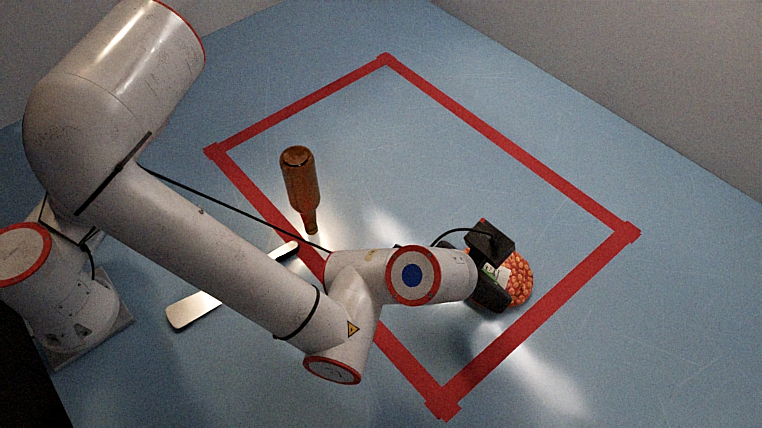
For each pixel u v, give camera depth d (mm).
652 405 846
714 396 853
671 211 1082
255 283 584
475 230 744
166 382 880
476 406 850
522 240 1044
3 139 1237
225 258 564
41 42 1199
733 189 1115
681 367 883
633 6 1078
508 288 941
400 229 1064
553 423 832
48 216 819
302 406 854
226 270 566
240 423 839
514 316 945
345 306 679
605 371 882
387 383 875
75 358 902
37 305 799
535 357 898
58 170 480
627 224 1063
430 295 646
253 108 1288
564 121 1246
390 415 844
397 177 1147
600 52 1200
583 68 1261
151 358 906
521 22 1333
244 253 582
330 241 1048
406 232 1059
